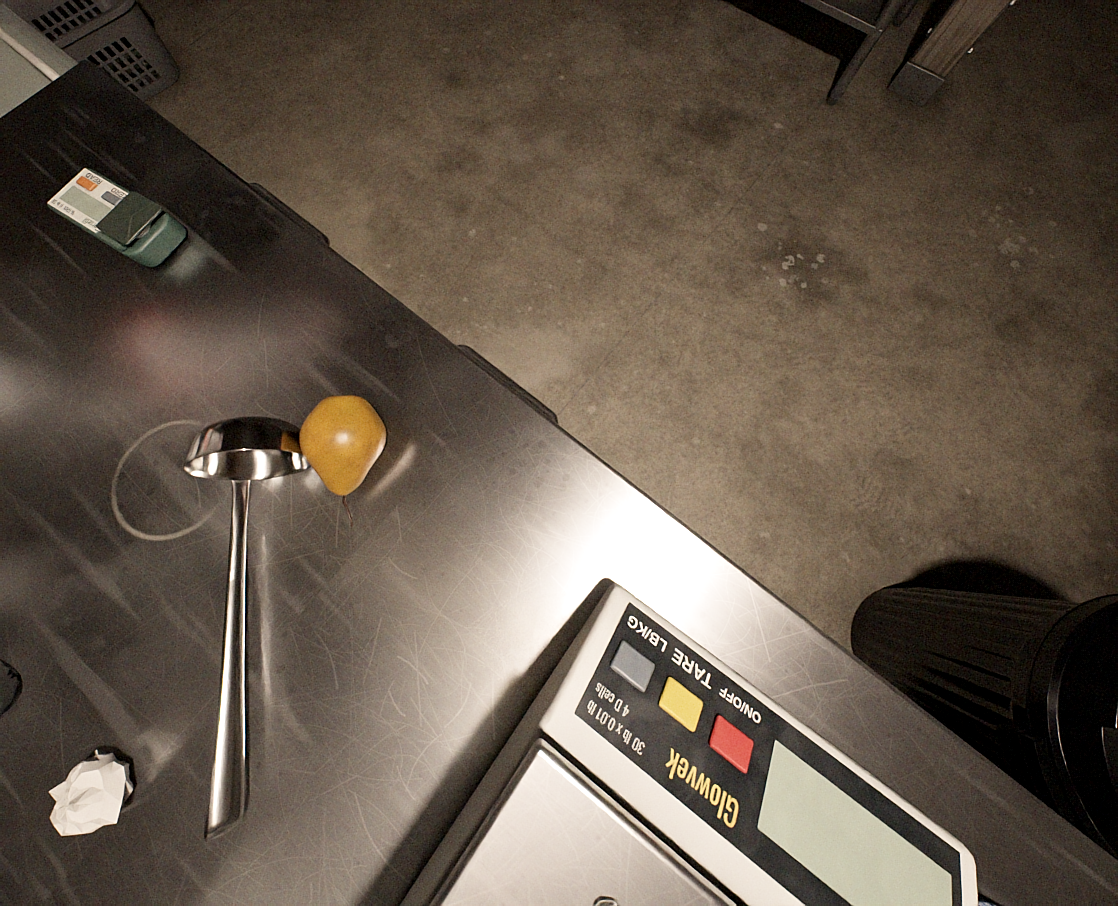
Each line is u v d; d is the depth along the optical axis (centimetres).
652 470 125.7
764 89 163.2
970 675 77.3
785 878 23.1
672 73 166.0
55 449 37.5
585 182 153.2
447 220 149.9
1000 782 30.0
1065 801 59.6
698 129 158.6
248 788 30.6
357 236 148.8
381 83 167.1
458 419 37.6
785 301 139.5
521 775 22.2
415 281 143.7
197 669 32.7
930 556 118.3
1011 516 120.7
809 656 32.2
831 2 138.7
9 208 44.3
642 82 165.1
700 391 131.9
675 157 155.4
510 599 33.6
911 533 119.9
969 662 78.0
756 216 148.2
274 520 35.5
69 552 35.1
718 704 27.4
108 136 46.6
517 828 21.5
